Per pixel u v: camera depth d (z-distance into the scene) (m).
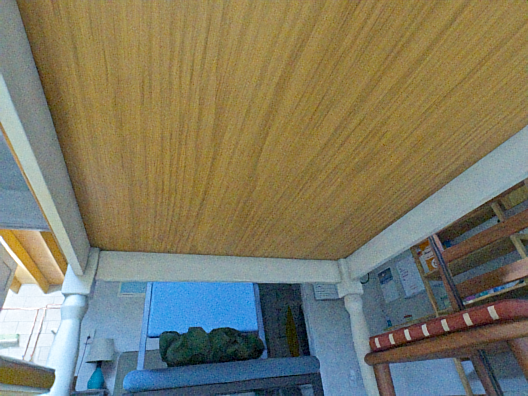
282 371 0.673
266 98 0.381
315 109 0.404
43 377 0.443
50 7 0.273
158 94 0.360
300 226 0.689
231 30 0.306
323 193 0.582
